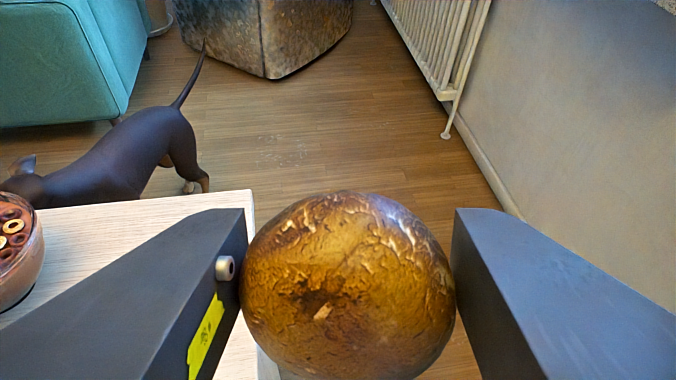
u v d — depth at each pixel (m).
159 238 0.099
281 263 0.092
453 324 0.103
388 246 0.090
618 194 0.965
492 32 1.427
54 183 0.843
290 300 0.091
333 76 2.020
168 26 2.247
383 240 0.091
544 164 1.222
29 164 0.839
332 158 1.607
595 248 1.055
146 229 0.429
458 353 1.095
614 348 0.063
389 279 0.089
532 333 0.066
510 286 0.078
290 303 0.091
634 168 0.914
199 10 1.875
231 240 0.103
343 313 0.089
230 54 1.954
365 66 2.097
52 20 1.192
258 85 1.940
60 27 1.211
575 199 1.108
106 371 0.061
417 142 1.694
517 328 0.069
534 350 0.063
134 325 0.070
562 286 0.078
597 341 0.065
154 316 0.072
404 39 1.981
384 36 2.331
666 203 0.847
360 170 1.567
